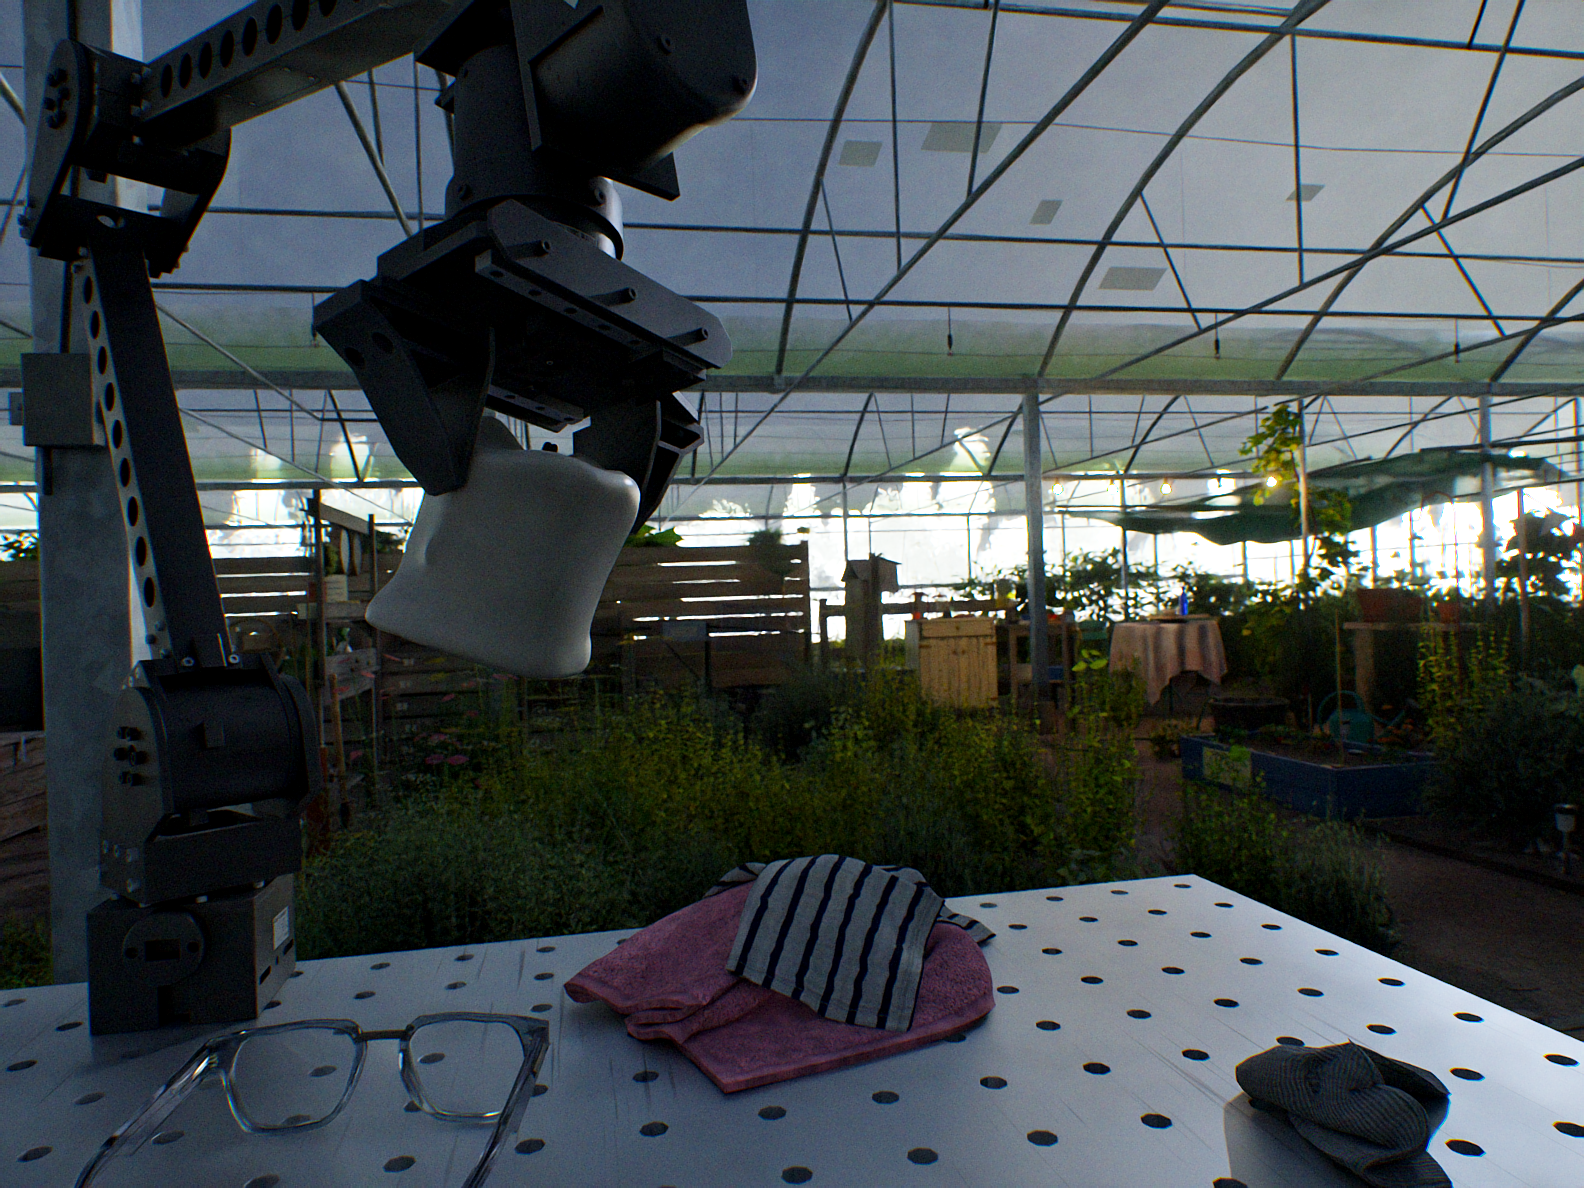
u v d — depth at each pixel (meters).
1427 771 4.506
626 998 0.564
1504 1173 0.390
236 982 0.580
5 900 4.161
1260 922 0.689
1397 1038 0.508
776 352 7.349
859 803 3.541
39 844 5.205
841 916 0.584
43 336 1.263
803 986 0.548
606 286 0.341
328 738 7.495
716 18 0.343
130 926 0.569
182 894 0.572
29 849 5.095
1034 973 0.611
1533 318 5.183
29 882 4.442
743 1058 0.500
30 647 7.609
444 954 0.680
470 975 0.639
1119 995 0.573
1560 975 2.840
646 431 0.387
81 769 1.267
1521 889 3.628
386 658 7.577
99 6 1.278
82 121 0.608
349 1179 0.413
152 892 0.561
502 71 0.365
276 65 0.501
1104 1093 0.462
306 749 0.599
